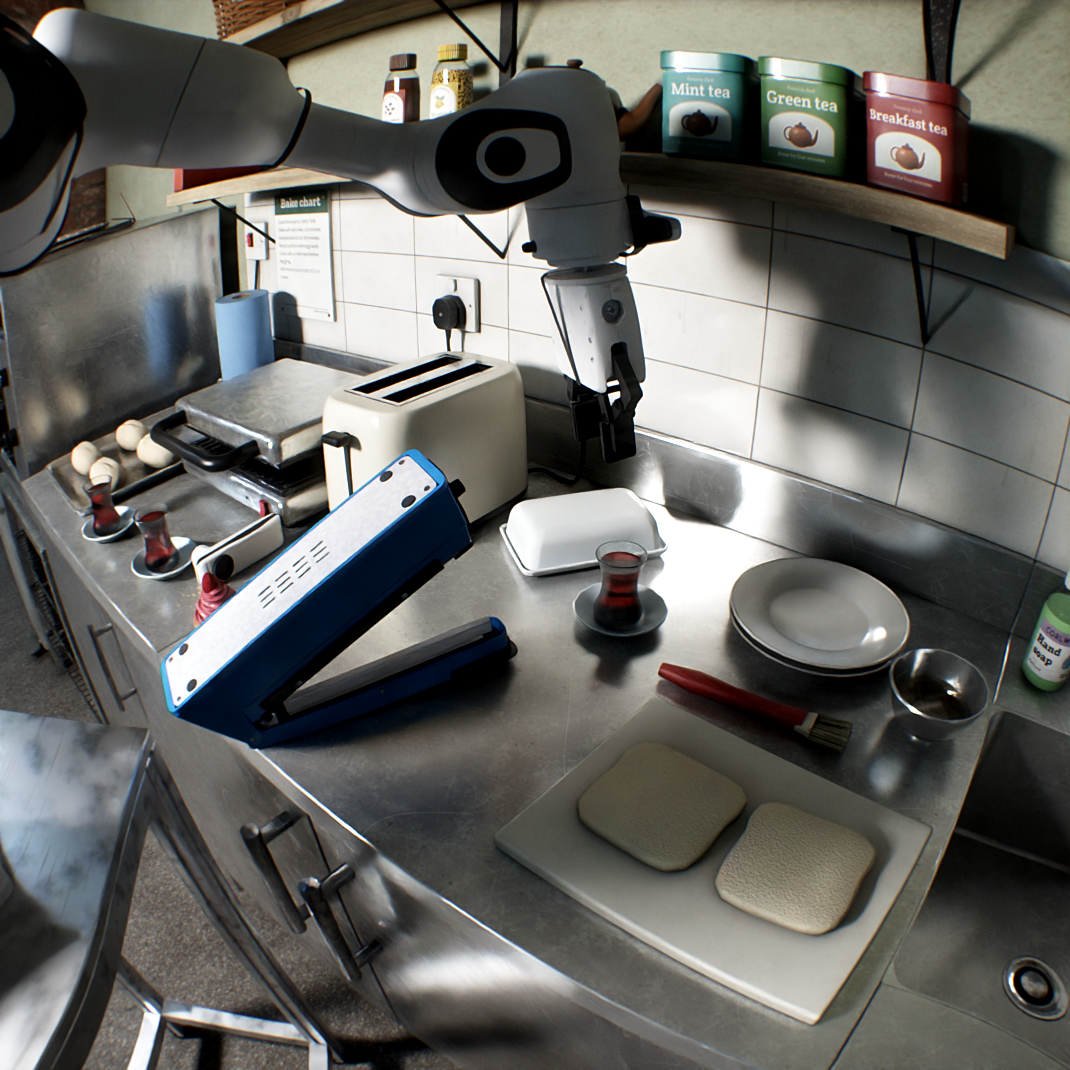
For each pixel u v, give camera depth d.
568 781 0.609
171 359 1.452
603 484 1.108
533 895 0.526
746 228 0.821
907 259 0.713
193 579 0.886
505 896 0.524
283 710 0.681
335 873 0.645
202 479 1.088
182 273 1.389
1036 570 0.739
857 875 0.495
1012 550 0.764
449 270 1.133
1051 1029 0.509
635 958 0.474
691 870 0.526
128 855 0.521
